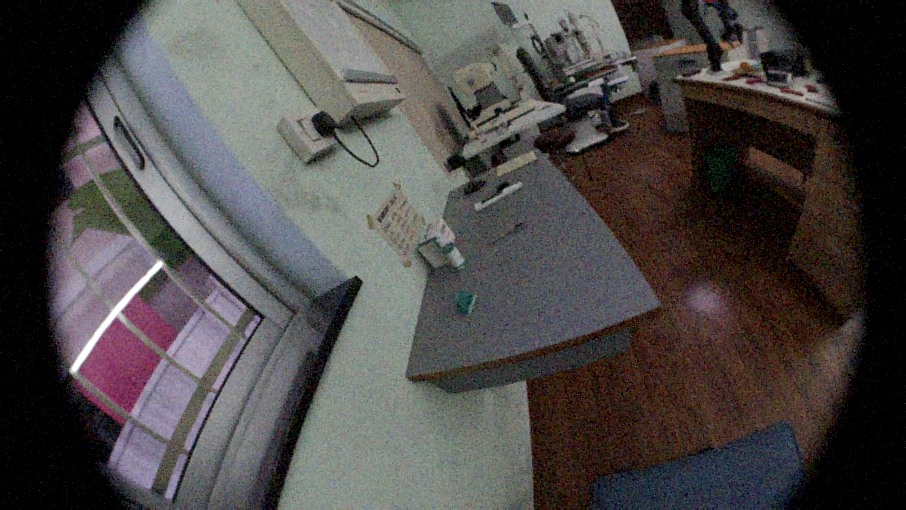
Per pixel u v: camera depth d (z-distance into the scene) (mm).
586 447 684
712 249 843
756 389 400
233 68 219
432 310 469
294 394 207
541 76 1914
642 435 595
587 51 2020
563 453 714
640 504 243
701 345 652
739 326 572
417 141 877
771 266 564
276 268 355
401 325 428
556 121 3094
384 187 547
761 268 602
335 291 352
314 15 345
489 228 574
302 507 148
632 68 2192
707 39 488
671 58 1145
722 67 598
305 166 340
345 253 369
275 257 341
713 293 731
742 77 446
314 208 337
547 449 758
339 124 443
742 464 166
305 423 206
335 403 252
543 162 687
